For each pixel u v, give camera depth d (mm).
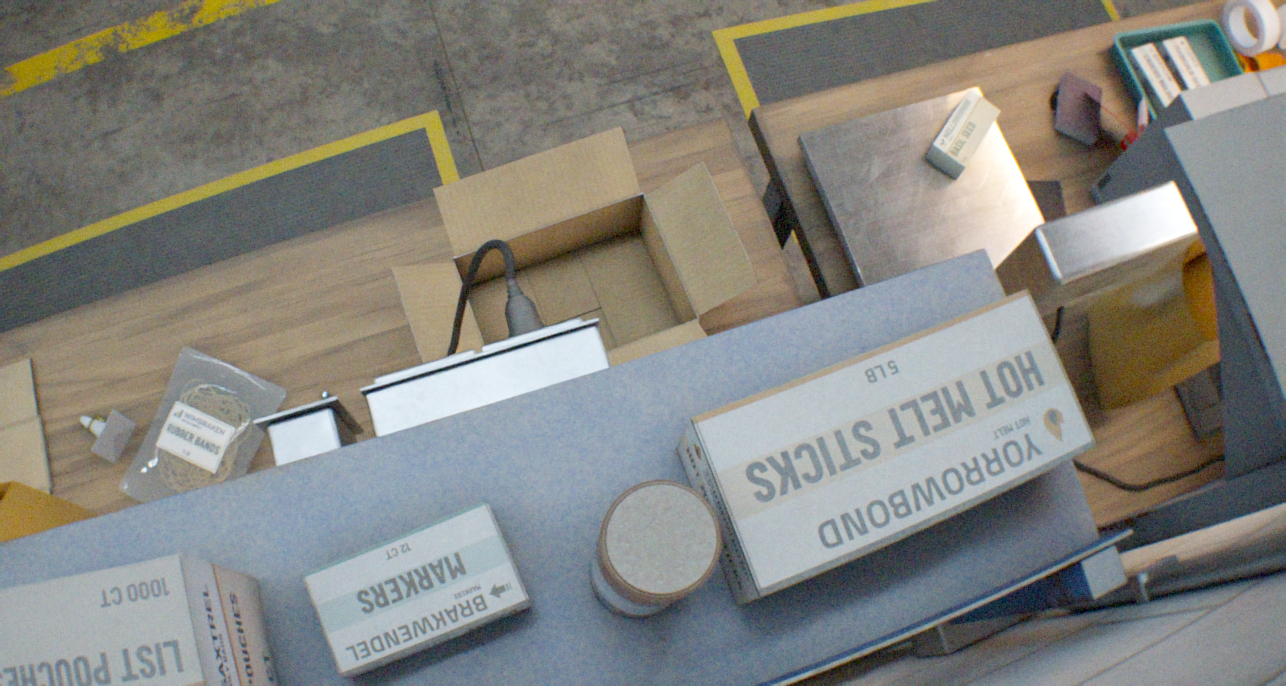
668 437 762
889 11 2608
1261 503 669
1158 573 690
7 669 549
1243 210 649
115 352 1392
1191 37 1572
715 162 1483
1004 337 687
